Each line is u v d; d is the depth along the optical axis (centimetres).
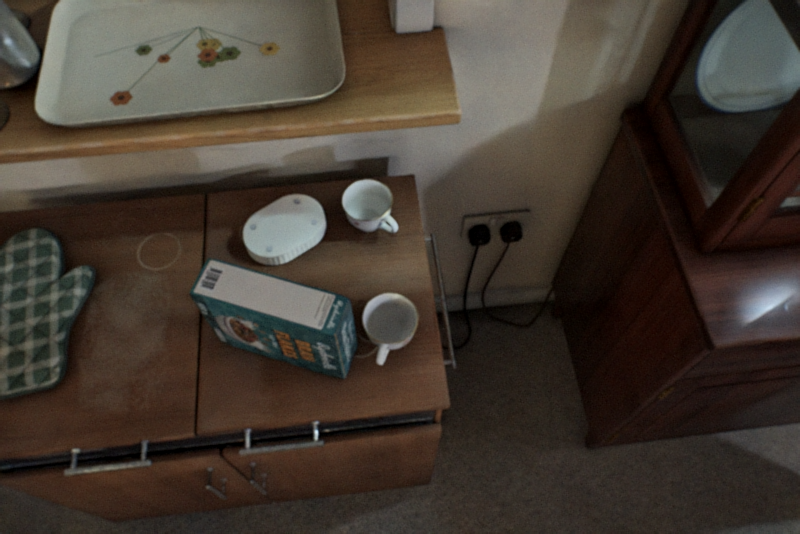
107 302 98.5
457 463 155.1
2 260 99.4
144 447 88.0
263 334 85.1
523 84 103.4
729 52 96.4
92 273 99.1
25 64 81.8
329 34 89.3
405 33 90.0
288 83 84.8
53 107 82.3
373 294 99.2
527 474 153.8
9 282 97.4
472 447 157.0
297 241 100.8
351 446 105.1
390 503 150.5
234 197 108.3
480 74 100.4
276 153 111.2
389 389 91.6
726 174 97.9
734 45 95.5
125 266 101.6
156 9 92.1
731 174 97.9
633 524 148.3
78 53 87.6
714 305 89.5
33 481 101.2
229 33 89.6
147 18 91.1
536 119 111.3
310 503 150.5
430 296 99.0
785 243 93.8
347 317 82.0
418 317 90.7
